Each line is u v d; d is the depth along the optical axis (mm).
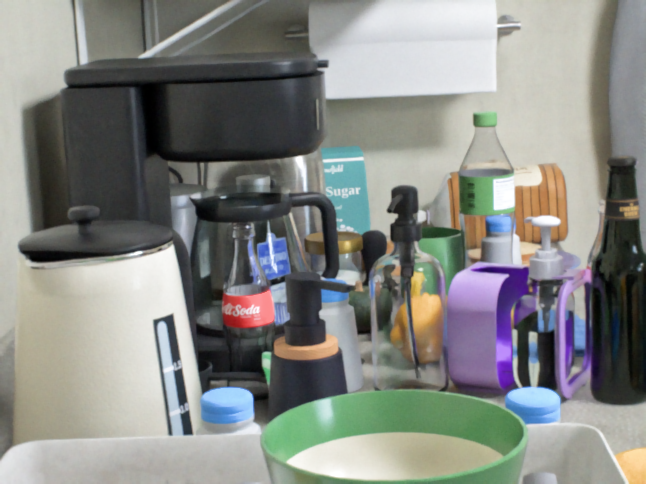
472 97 2044
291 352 969
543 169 1946
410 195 1215
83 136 1285
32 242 965
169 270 973
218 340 1351
